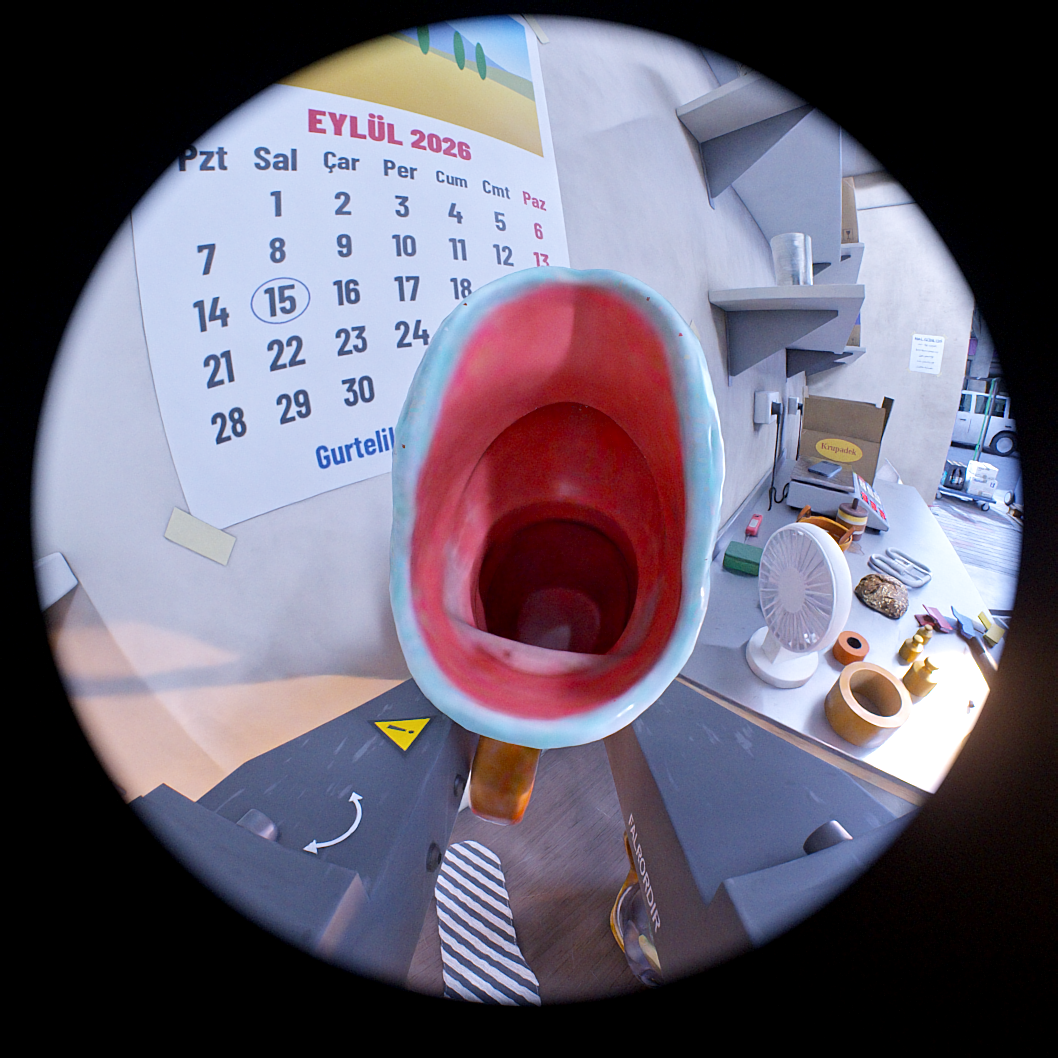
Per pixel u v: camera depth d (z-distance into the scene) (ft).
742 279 1.746
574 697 0.223
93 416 0.235
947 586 1.120
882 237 3.127
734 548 1.983
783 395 3.389
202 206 0.246
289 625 0.539
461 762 0.206
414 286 0.543
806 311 1.189
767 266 2.294
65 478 0.218
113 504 0.281
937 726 0.568
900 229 2.792
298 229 0.364
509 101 0.476
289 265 0.381
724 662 1.286
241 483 0.436
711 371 1.519
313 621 0.574
